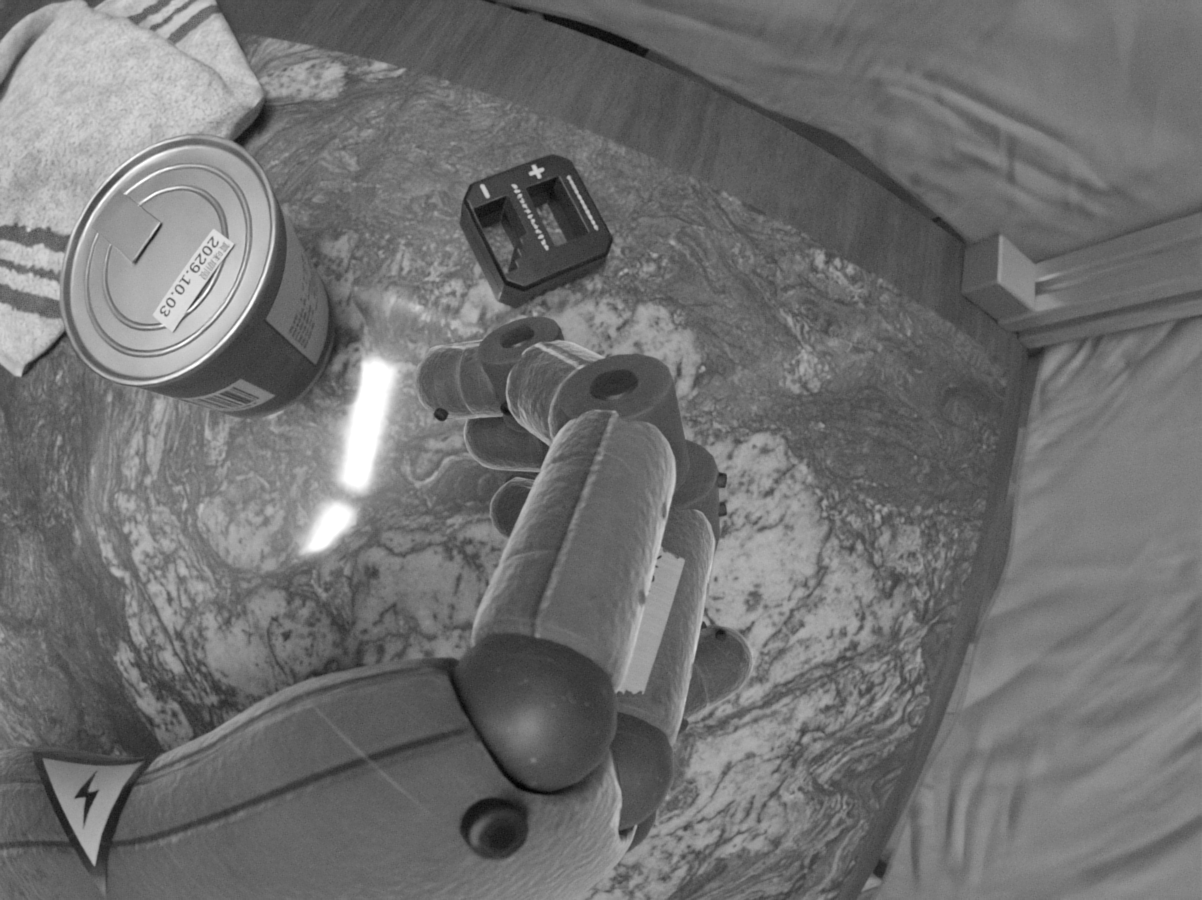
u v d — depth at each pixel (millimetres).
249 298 142
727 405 291
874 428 313
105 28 161
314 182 246
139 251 131
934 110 258
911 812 314
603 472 76
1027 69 193
